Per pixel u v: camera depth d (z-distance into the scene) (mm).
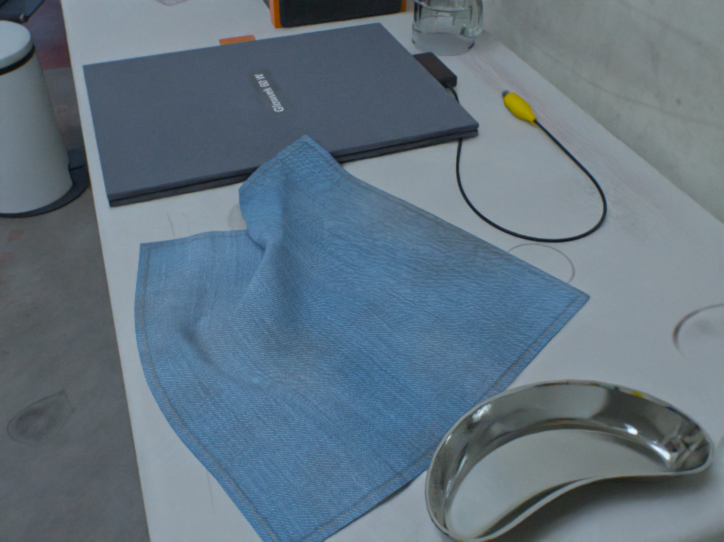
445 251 673
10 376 1476
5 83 1657
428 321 603
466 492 481
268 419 518
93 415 1405
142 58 940
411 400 541
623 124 865
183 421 522
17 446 1349
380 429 520
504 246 684
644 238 696
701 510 477
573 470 496
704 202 770
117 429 1381
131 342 583
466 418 490
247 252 668
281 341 577
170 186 727
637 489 489
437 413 532
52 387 1456
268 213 673
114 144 779
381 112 837
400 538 459
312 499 477
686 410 540
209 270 640
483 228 704
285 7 1035
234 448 506
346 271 650
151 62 931
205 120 820
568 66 941
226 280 636
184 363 546
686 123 769
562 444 512
